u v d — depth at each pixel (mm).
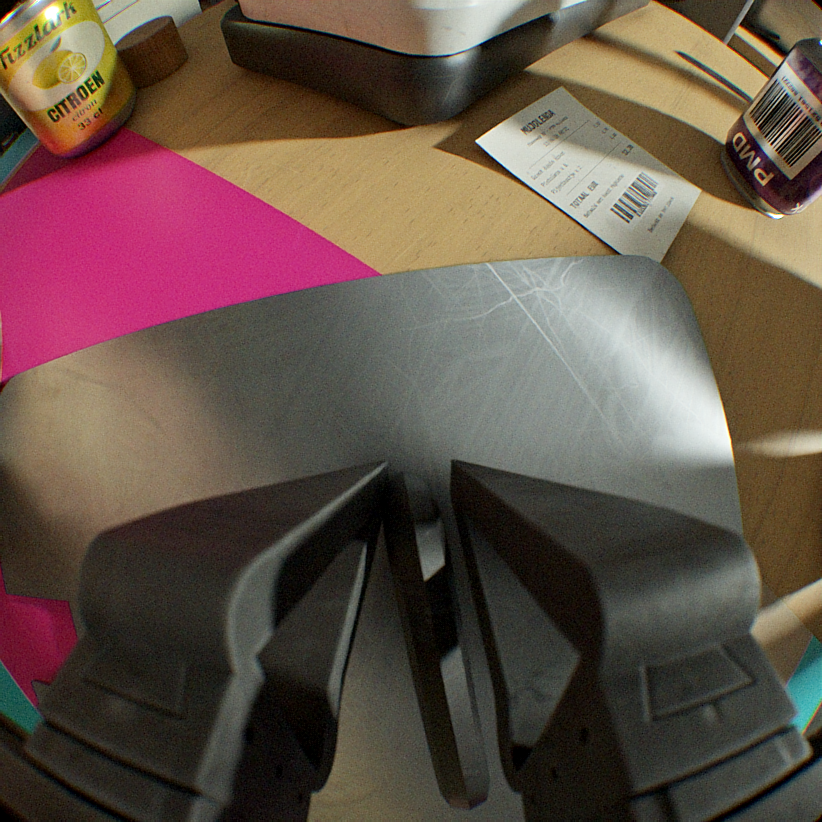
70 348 128
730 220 156
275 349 120
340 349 121
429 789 95
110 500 109
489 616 67
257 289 134
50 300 132
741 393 137
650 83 178
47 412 113
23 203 144
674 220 148
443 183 148
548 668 57
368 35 104
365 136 153
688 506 115
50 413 113
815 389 140
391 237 142
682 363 125
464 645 79
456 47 105
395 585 81
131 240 138
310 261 137
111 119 138
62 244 138
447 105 135
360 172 148
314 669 58
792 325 146
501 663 59
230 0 193
